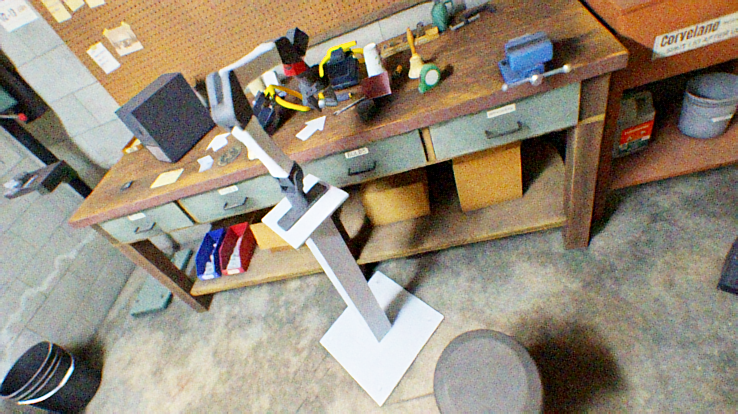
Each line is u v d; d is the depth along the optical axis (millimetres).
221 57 1794
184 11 1654
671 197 1650
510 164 1589
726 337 1248
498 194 1710
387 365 1609
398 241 1828
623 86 1245
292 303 2066
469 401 1014
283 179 1097
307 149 1303
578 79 1064
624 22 1107
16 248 2194
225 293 2328
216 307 2274
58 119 2129
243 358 1941
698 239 1489
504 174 1627
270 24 1672
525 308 1564
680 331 1307
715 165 1461
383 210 1868
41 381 1919
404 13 1621
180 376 2019
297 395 1689
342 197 1144
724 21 1088
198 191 1477
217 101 896
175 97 1598
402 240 1823
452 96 1178
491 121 1204
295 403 1667
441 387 1072
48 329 2278
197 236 2818
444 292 1758
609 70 1041
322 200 1172
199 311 2279
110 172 1898
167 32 1725
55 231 2414
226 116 889
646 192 1711
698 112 1496
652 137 1655
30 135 1945
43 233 2345
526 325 1517
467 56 1314
